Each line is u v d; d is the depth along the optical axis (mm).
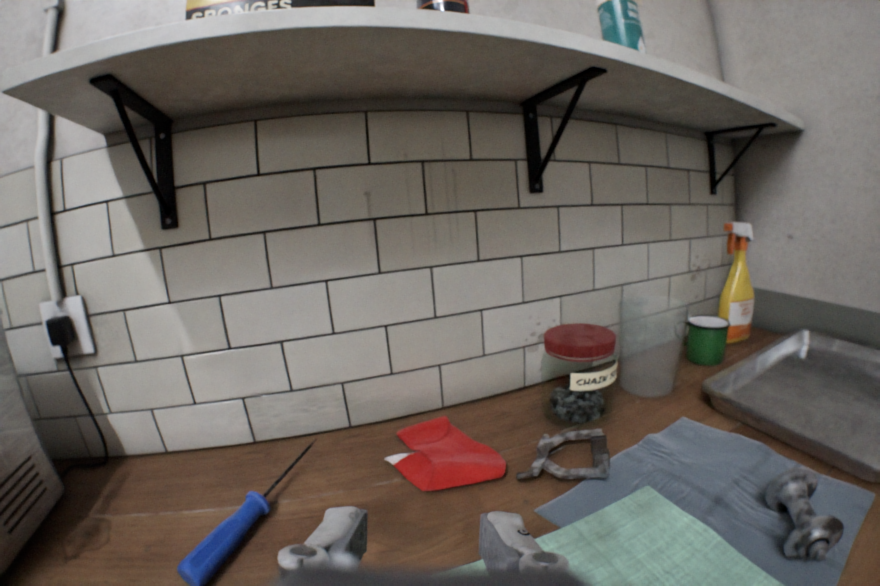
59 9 285
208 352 459
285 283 476
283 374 495
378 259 515
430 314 549
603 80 426
